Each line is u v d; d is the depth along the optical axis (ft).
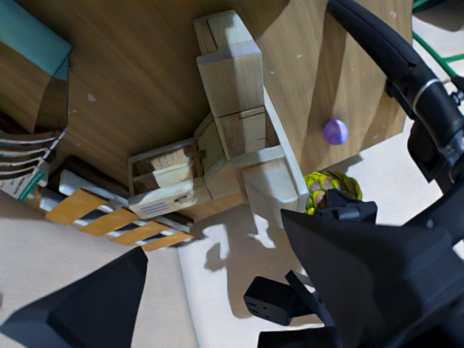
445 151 0.391
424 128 0.751
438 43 2.140
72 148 0.897
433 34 2.212
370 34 0.494
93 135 0.880
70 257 1.312
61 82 0.447
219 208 1.699
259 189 0.551
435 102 0.369
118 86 0.740
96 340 0.231
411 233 0.171
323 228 0.262
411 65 0.420
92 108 0.776
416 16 2.427
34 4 0.380
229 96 0.587
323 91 0.989
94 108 0.779
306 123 1.148
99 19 0.517
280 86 0.920
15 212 0.984
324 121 1.165
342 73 0.918
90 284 0.269
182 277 2.389
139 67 0.707
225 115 0.641
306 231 0.282
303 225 0.293
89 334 0.225
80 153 0.936
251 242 2.283
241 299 2.111
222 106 0.610
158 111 0.881
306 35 0.740
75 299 0.232
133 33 0.602
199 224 2.562
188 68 0.762
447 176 0.709
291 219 0.333
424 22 2.335
